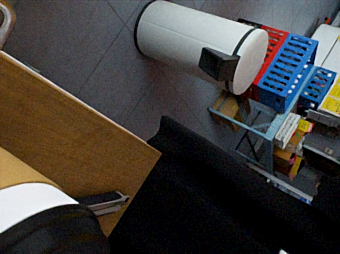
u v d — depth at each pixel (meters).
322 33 4.212
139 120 1.837
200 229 0.562
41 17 1.028
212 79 1.273
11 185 0.107
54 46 1.122
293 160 2.815
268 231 0.553
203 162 0.608
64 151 0.224
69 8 1.097
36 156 0.204
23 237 0.089
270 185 0.570
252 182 0.559
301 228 0.500
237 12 2.210
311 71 2.329
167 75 1.850
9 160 0.126
